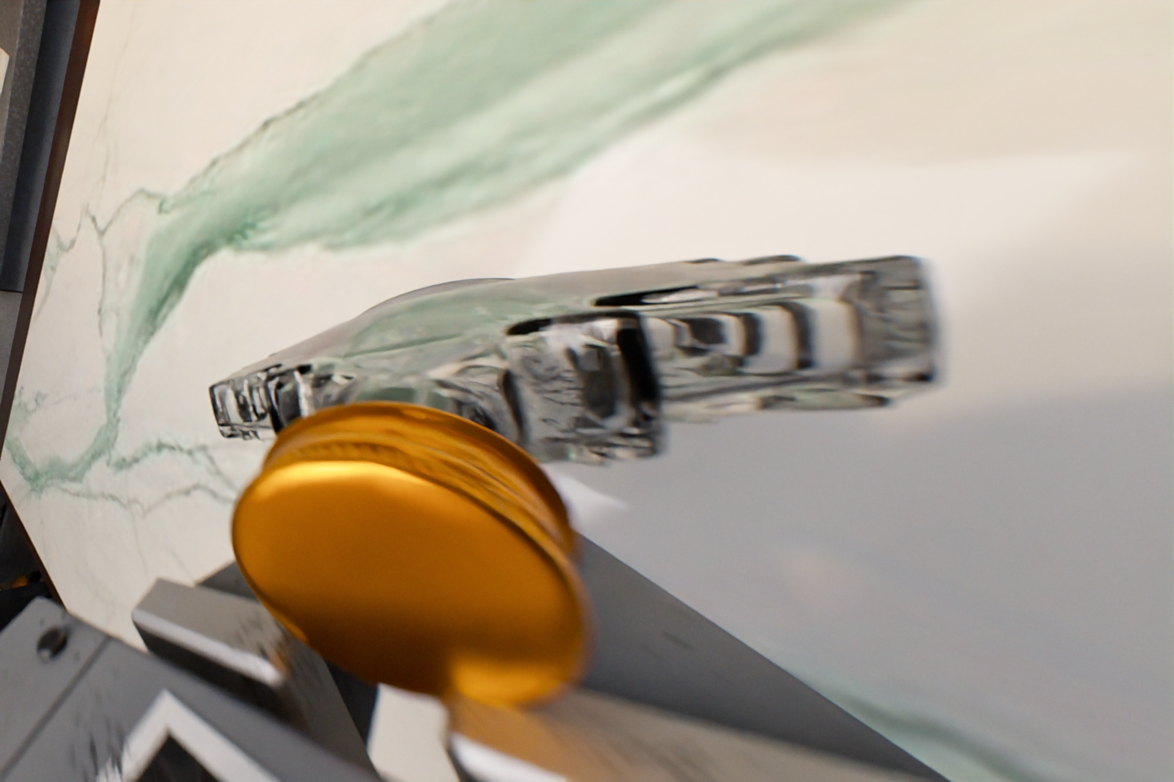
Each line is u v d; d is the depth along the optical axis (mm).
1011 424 112
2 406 793
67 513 591
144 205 404
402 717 243
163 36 366
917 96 119
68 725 52
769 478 142
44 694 58
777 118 136
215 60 321
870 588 129
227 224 323
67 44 581
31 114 612
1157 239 98
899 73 120
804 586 138
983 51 111
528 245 186
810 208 132
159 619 64
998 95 110
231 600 61
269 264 295
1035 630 111
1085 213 104
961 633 119
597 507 174
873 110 124
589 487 176
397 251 229
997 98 111
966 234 115
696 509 154
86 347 515
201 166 341
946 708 121
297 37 267
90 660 60
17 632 77
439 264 213
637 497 165
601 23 165
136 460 444
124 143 423
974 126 113
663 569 161
